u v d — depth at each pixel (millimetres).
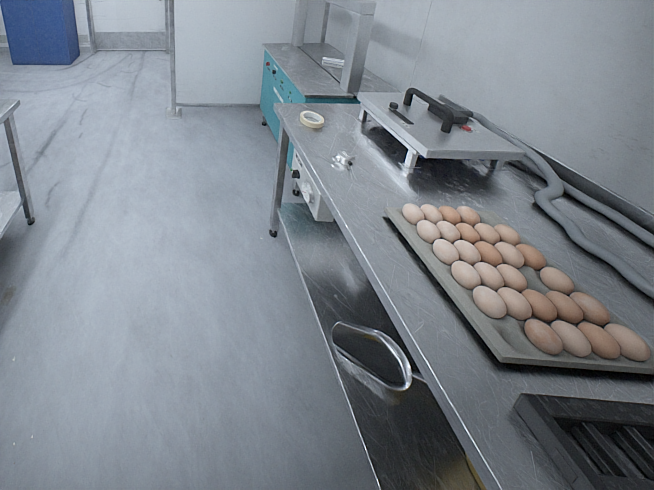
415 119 1023
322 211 914
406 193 846
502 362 504
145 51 4285
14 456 879
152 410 958
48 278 1353
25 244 1514
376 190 860
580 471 380
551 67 948
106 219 1640
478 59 1182
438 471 722
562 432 410
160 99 2918
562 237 710
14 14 3690
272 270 1359
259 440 894
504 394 469
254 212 1656
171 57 2472
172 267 1384
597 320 527
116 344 1121
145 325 1175
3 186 1893
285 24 2321
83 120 2598
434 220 721
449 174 910
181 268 1379
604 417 421
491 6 1131
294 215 1413
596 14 844
